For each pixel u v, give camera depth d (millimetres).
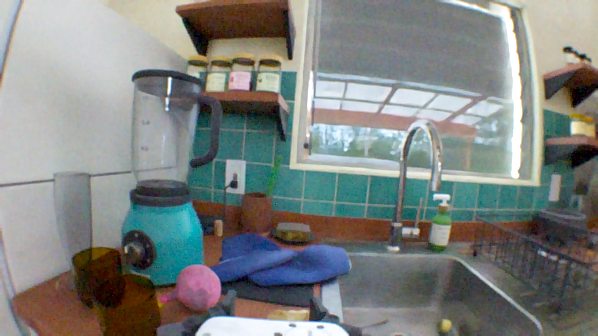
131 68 458
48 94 261
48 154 275
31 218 238
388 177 715
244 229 649
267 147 749
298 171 741
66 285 257
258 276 402
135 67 471
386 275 561
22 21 180
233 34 721
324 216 726
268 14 593
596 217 597
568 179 631
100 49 356
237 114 755
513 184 671
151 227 334
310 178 738
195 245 387
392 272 560
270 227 679
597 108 592
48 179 277
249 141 754
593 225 599
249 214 637
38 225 251
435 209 701
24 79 211
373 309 556
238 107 641
